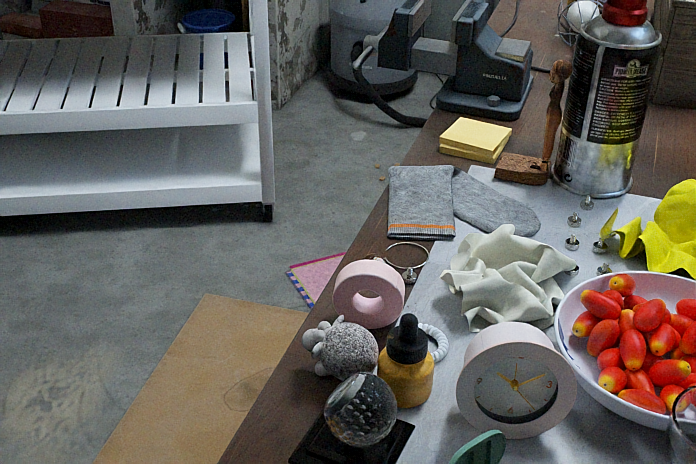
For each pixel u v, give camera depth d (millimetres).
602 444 732
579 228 1005
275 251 2458
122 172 2523
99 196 2426
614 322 784
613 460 718
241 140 2699
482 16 1229
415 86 3396
